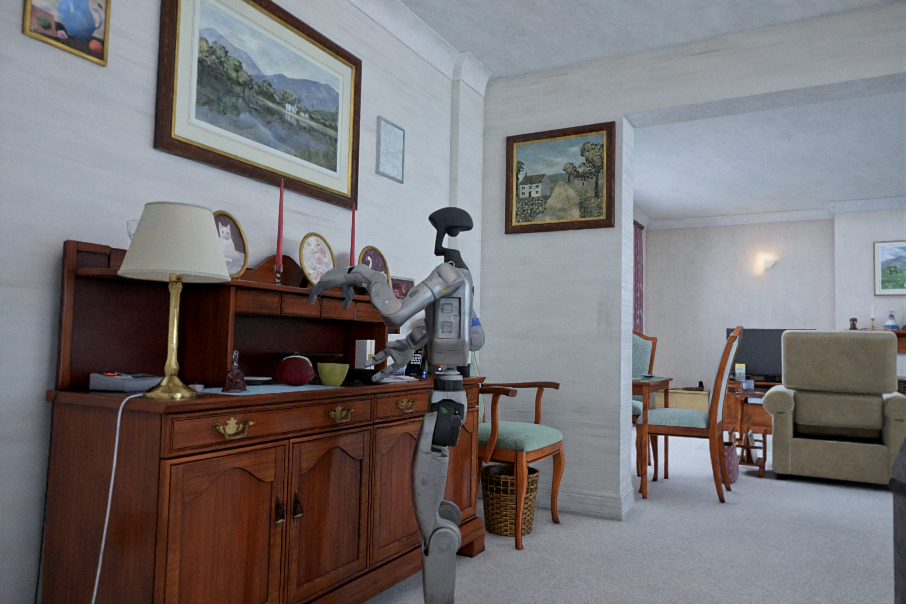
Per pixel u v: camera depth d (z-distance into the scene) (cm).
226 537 161.2
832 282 716.2
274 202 243.3
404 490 233.0
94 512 156.0
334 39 275.1
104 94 184.3
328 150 269.0
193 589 152.4
